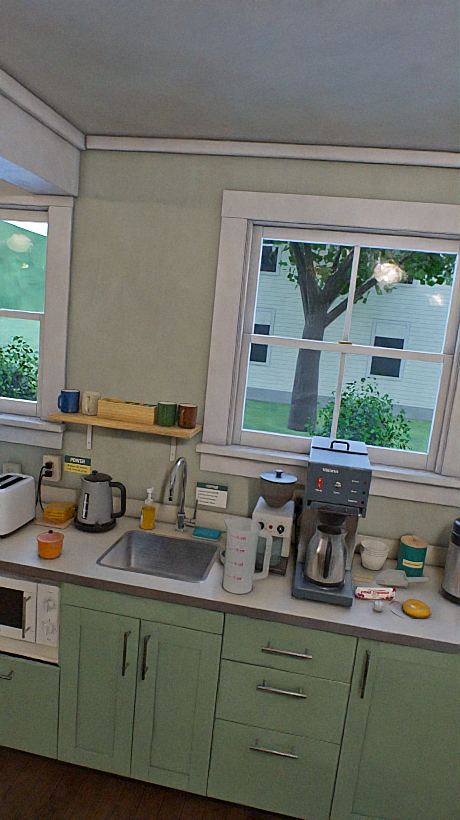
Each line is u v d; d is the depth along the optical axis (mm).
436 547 2213
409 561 2086
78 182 2245
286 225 2175
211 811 1994
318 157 2047
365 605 1847
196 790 1944
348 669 1765
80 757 2012
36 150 1914
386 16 1172
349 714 1790
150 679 1903
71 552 2025
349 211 2065
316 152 2042
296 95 1629
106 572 1899
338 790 1843
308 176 2089
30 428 2451
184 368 2299
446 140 1867
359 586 1983
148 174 2196
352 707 1784
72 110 1936
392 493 2207
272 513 1992
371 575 2083
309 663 1786
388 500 2235
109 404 2228
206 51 1411
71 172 2177
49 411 2420
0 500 2053
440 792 1786
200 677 1866
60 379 2386
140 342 2315
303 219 2099
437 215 2012
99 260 2290
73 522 2283
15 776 2056
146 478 2410
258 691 1835
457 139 1847
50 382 2397
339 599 1814
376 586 1996
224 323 2218
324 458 1812
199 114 1861
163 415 2160
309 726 1823
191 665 1874
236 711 1863
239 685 1845
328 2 1143
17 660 1994
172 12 1241
